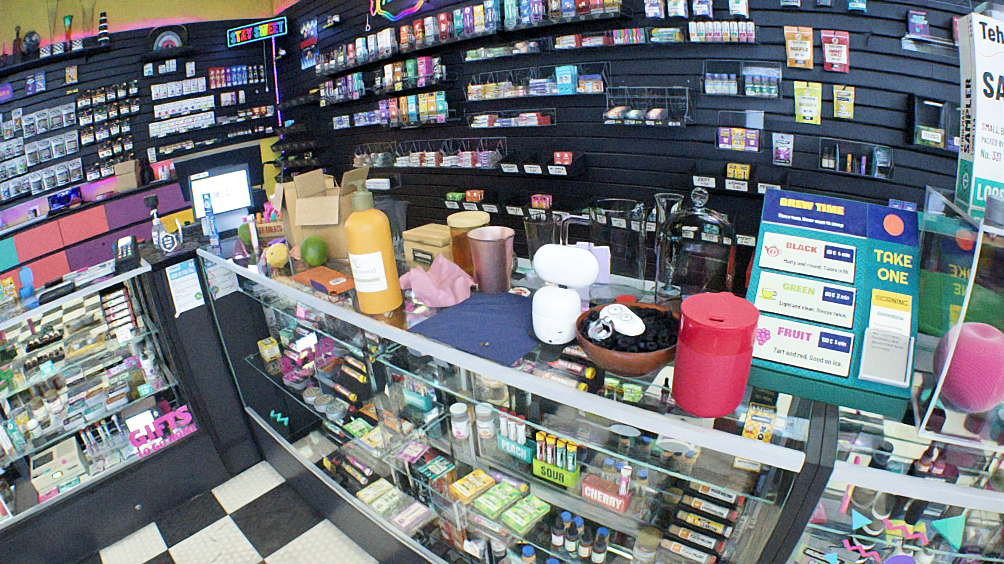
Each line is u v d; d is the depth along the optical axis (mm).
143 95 2932
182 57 3122
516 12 2080
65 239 2323
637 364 524
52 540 946
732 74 1613
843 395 438
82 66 2410
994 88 272
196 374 1481
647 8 1722
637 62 1960
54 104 2298
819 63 1449
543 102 2343
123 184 2727
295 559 1268
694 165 1926
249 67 3632
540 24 2014
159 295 1330
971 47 281
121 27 2595
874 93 1333
